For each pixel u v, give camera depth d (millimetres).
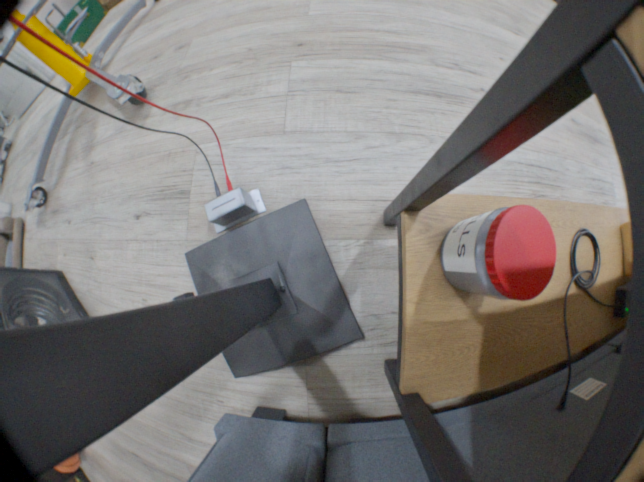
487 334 266
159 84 463
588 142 443
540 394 239
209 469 149
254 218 417
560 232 281
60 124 399
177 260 409
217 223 383
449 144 147
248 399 377
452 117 440
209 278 385
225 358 368
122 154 439
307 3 490
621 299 241
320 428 266
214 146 435
